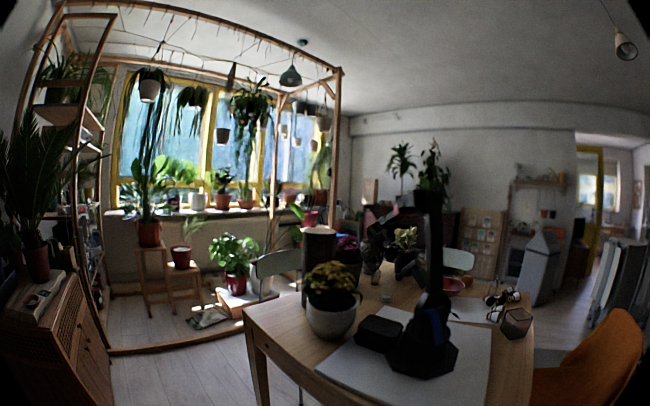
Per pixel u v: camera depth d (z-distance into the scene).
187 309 1.628
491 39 1.187
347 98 3.170
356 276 0.915
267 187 2.911
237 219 2.636
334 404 0.382
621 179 1.607
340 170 4.078
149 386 0.672
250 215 2.898
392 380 0.376
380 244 0.848
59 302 0.347
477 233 2.567
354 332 0.606
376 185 3.462
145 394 0.598
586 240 1.744
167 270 1.479
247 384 0.954
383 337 0.494
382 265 1.222
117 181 1.724
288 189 3.154
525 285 1.677
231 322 1.590
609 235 1.864
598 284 0.790
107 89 0.927
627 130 0.714
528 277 1.661
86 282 0.738
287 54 1.968
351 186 4.276
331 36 1.637
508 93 1.983
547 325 1.100
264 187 2.912
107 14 0.610
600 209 1.537
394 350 0.479
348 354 0.483
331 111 3.813
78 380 0.220
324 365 0.439
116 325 1.050
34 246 0.324
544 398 0.246
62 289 0.423
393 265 1.220
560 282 1.624
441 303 0.453
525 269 1.734
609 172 1.945
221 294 1.799
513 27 0.928
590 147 1.673
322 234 0.715
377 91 2.798
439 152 2.857
